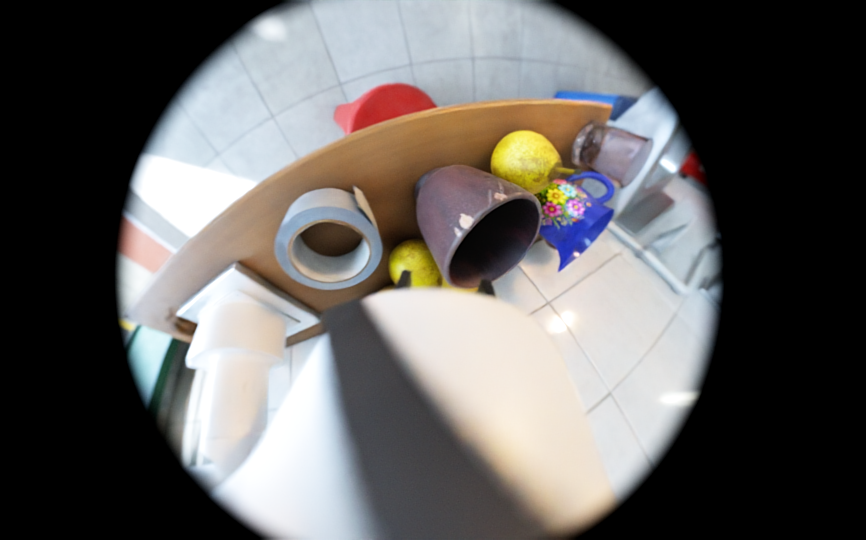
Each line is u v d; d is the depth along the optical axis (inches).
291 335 12.44
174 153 12.79
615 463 4.59
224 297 6.39
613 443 5.27
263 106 16.03
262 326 7.26
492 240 6.73
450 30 15.37
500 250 6.42
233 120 15.16
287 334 11.11
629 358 7.54
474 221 3.47
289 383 11.86
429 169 6.69
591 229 8.03
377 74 18.82
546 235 8.64
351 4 10.07
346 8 10.32
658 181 11.50
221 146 16.65
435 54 18.18
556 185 7.45
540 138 4.77
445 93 23.83
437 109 5.01
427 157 6.25
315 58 14.23
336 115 19.60
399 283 2.48
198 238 4.51
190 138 13.07
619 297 10.05
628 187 11.05
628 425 5.44
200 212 21.25
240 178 21.73
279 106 17.13
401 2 11.18
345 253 8.54
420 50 17.30
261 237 5.97
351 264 8.00
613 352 8.19
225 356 5.51
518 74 22.41
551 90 25.52
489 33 16.10
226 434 3.71
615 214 13.61
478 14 13.52
